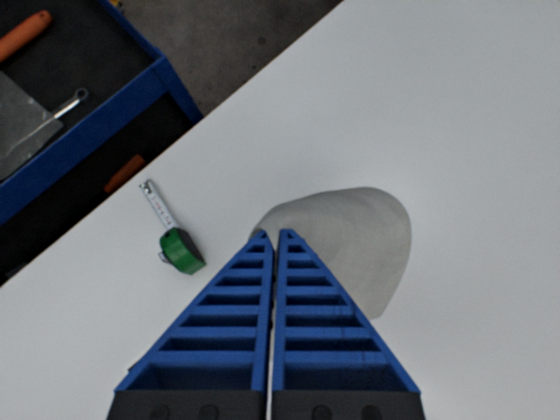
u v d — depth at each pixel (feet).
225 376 0.377
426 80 2.185
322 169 2.110
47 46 2.710
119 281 2.058
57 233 3.477
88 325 2.014
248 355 0.365
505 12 2.246
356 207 0.836
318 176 2.102
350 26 2.320
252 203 2.098
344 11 2.350
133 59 2.619
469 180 2.020
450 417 1.757
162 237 1.875
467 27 2.245
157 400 0.333
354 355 0.364
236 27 5.734
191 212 2.118
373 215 0.898
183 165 2.193
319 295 0.426
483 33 2.225
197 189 2.148
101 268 2.085
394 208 1.037
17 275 2.119
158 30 5.849
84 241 2.133
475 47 2.208
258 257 0.471
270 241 0.494
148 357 0.364
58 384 1.954
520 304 1.848
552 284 1.857
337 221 0.682
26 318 2.054
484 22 2.242
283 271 0.452
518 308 1.845
